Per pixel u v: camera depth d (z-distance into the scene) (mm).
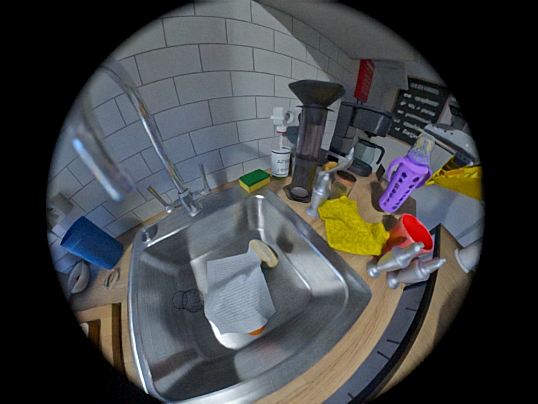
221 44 122
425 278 82
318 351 100
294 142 469
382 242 189
